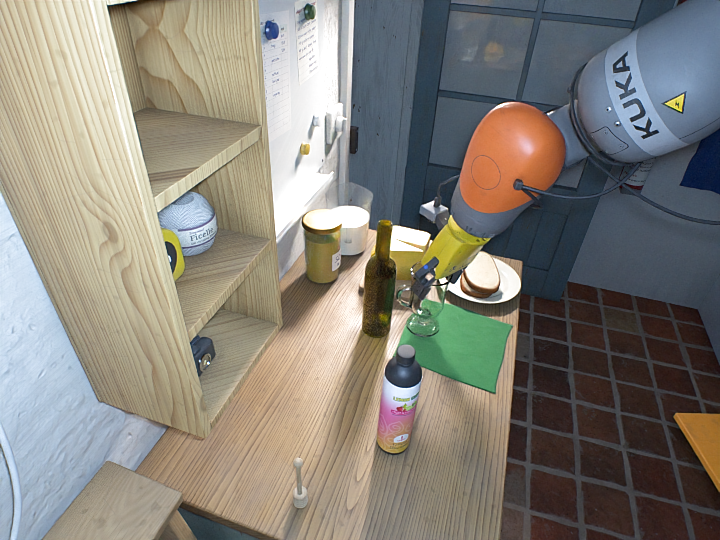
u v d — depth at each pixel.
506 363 0.891
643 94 0.451
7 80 0.331
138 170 0.346
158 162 0.423
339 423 0.770
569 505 1.542
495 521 0.650
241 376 0.608
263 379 0.837
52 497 0.554
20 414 0.487
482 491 0.685
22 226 0.425
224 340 0.658
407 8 1.874
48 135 0.349
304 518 0.644
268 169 0.548
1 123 0.358
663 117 0.450
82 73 0.306
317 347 0.905
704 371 2.046
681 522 1.506
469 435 0.761
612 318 2.310
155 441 0.741
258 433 0.748
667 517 1.518
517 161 0.588
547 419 1.814
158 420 0.560
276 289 0.652
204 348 0.599
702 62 0.417
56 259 0.438
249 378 0.837
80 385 0.560
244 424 0.761
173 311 0.429
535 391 1.925
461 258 0.780
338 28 1.089
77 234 0.406
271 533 0.626
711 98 0.425
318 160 1.111
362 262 1.137
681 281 2.339
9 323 0.453
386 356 0.893
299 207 0.983
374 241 1.214
